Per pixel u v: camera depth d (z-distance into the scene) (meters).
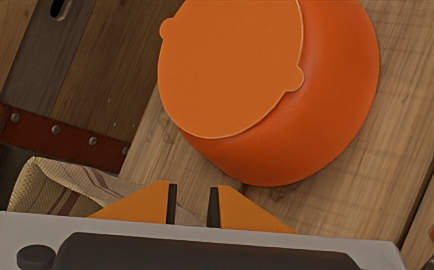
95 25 1.434
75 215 0.418
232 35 0.369
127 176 0.467
